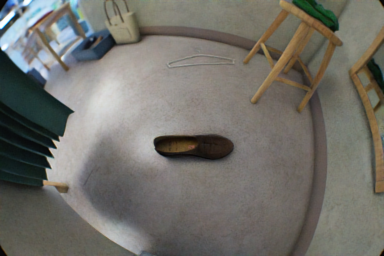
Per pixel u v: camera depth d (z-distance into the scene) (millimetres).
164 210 385
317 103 485
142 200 397
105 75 650
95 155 458
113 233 330
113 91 591
